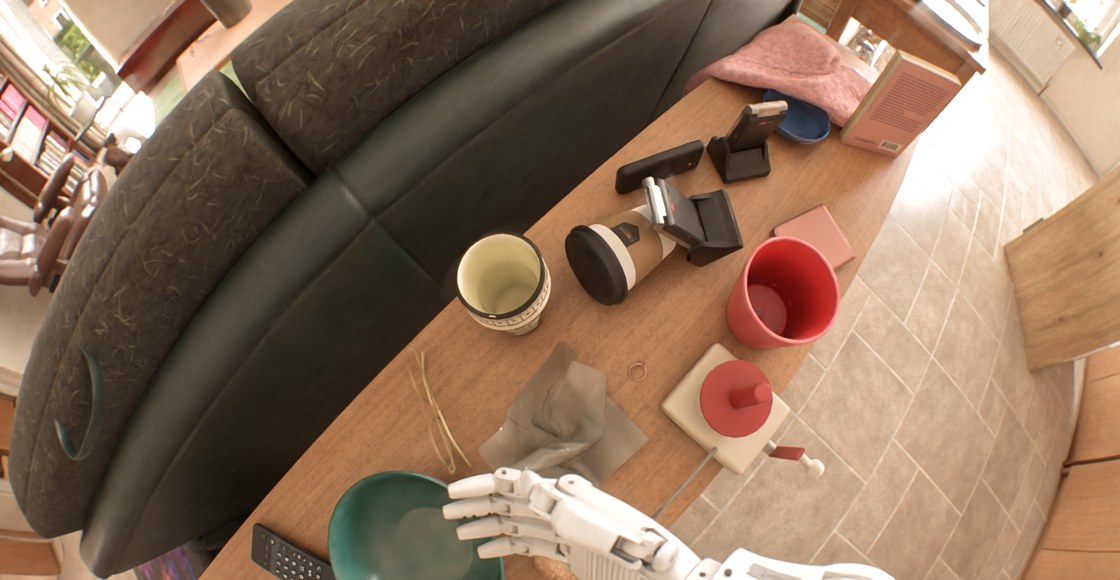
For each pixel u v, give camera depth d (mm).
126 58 1341
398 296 506
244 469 439
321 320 373
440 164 356
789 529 884
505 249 377
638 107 687
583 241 387
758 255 379
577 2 365
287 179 296
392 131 314
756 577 160
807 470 318
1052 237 844
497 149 413
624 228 396
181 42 1666
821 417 979
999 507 806
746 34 828
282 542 340
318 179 305
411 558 354
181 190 211
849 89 522
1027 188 1251
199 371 257
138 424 228
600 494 226
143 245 199
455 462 398
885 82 394
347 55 257
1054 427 863
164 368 247
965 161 1281
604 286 400
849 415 975
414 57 313
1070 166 1347
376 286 429
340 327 424
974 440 907
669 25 469
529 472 219
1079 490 603
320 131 289
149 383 265
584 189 499
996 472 854
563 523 174
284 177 291
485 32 357
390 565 342
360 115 317
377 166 309
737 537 888
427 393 393
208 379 264
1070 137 1463
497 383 425
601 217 486
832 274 355
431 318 726
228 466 385
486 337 442
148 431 230
